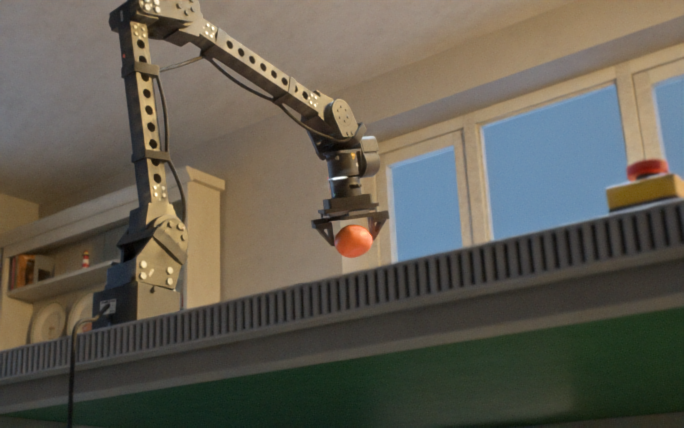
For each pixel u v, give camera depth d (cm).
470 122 369.0
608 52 326.4
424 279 98.2
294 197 396.5
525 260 91.5
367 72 379.2
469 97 358.0
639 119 326.4
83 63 369.6
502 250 93.3
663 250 83.1
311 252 383.5
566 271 88.7
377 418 203.8
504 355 138.0
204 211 413.0
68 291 477.3
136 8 148.0
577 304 91.2
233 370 119.0
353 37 353.1
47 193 503.5
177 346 119.5
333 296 105.3
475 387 165.5
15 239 484.5
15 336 483.6
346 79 384.7
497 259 93.4
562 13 332.9
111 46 357.4
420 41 356.4
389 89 376.3
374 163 182.4
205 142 441.4
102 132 430.8
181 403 179.7
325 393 170.0
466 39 355.4
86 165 467.5
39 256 481.0
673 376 156.9
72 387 125.1
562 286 92.6
